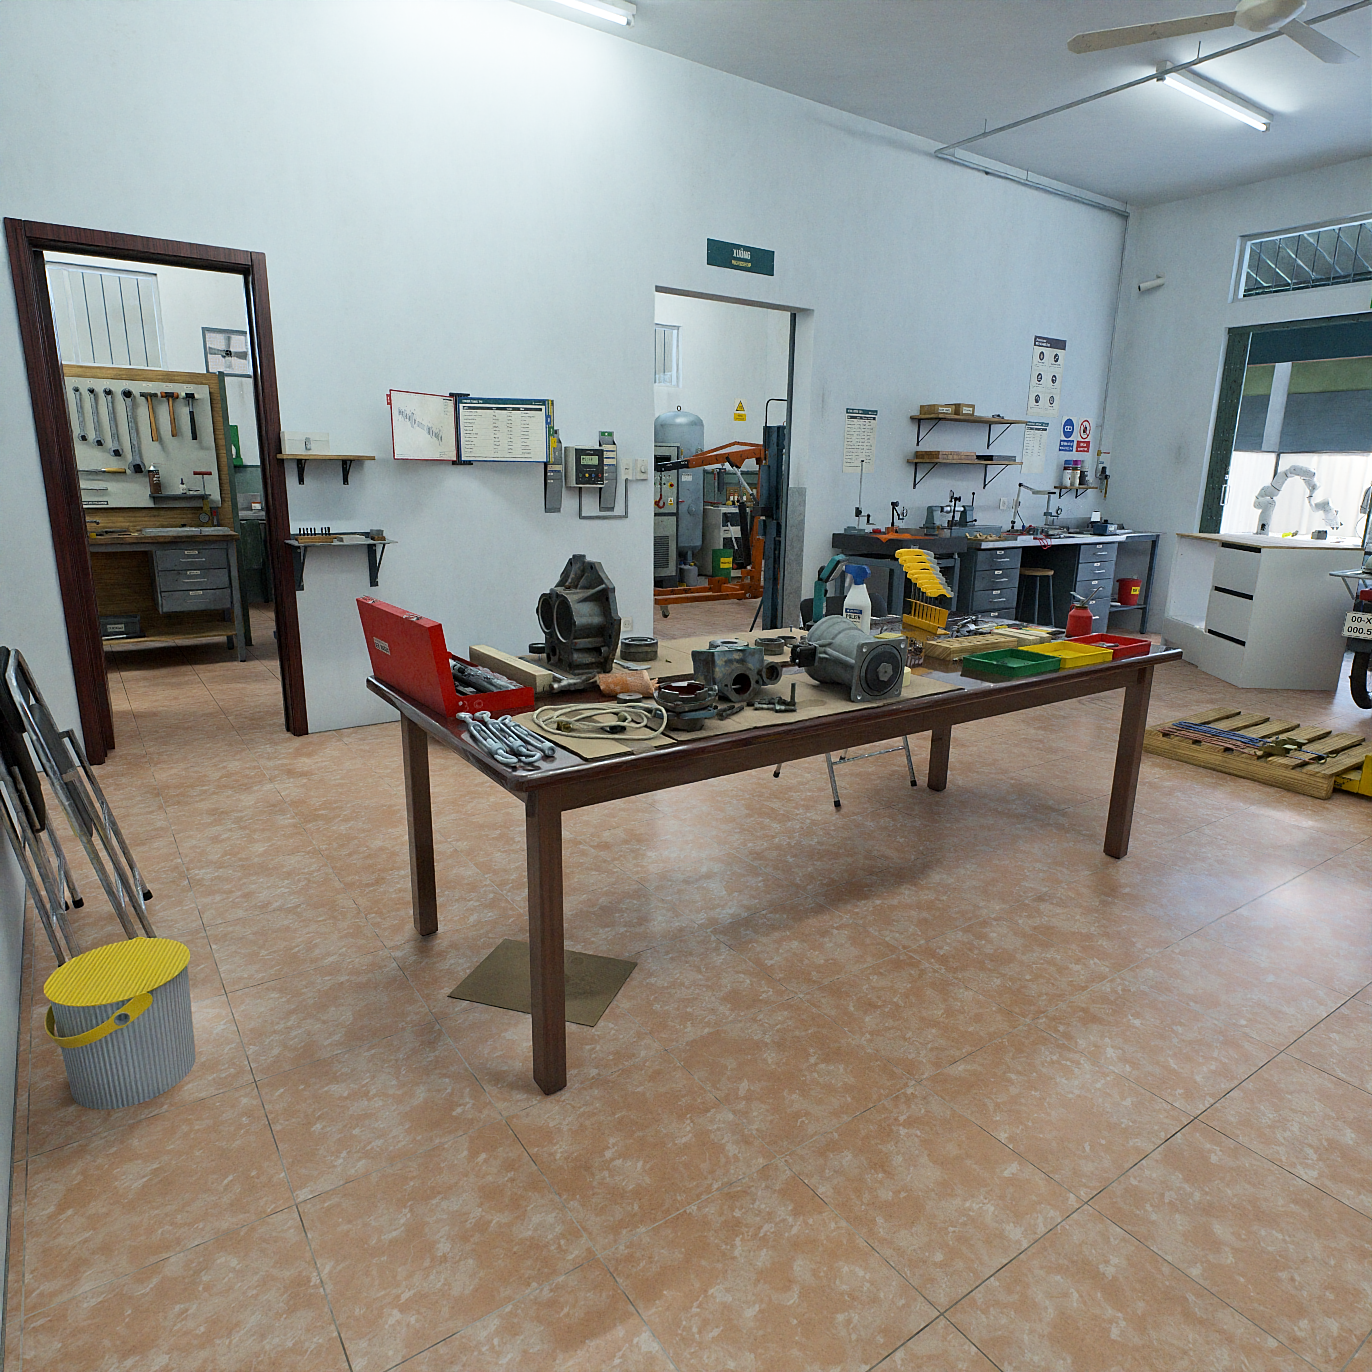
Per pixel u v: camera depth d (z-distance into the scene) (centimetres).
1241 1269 151.3
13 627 366.1
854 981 235.0
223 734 438.9
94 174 351.0
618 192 475.5
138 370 579.8
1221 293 694.7
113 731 425.0
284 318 398.7
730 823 338.8
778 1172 170.5
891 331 606.7
